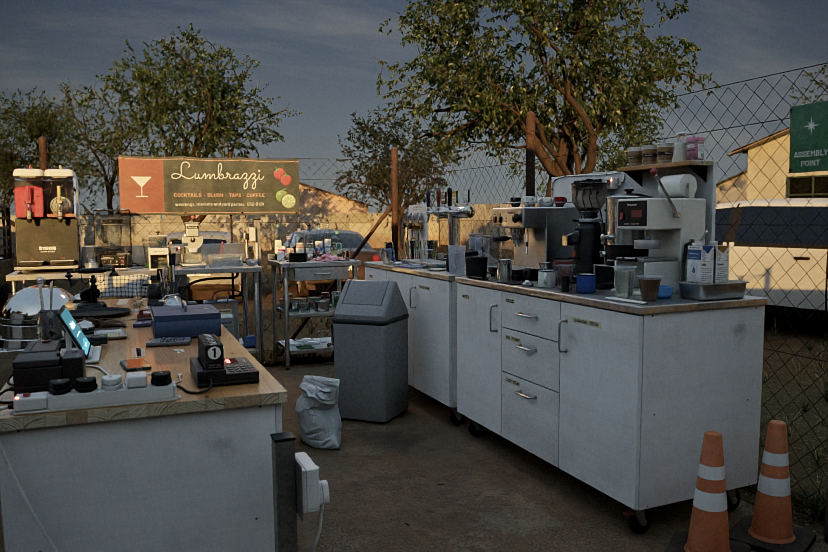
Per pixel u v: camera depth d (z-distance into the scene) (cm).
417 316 442.2
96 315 325.7
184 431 178.8
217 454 182.5
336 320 420.7
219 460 182.9
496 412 351.9
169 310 284.0
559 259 369.8
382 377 412.8
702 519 241.8
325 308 583.3
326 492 174.6
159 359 230.5
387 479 327.3
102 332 283.9
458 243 493.9
